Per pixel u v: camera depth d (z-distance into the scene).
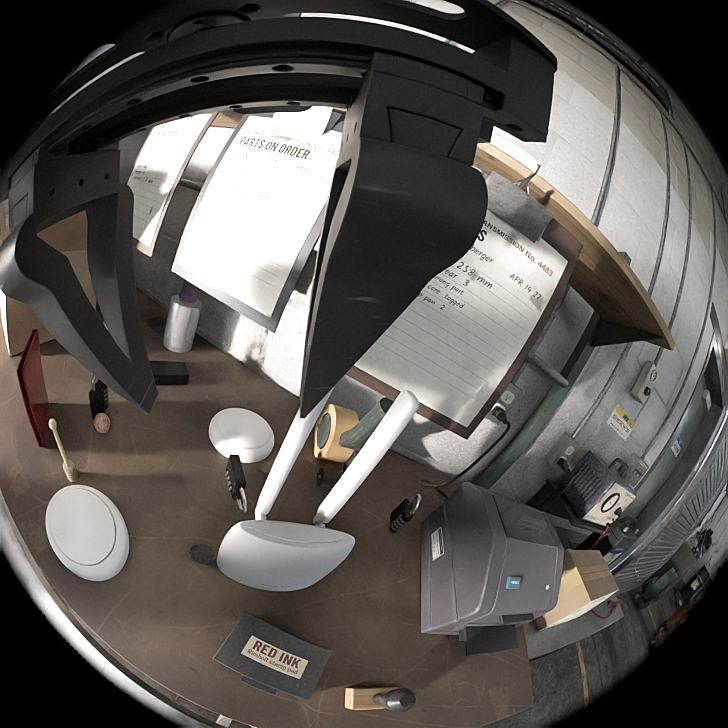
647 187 0.320
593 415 0.566
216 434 0.380
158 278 0.635
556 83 0.282
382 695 0.091
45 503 0.079
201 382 0.494
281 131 0.240
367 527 0.390
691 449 0.587
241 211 0.278
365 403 0.647
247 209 0.277
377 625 0.217
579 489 0.514
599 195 0.379
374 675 0.135
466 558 0.267
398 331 0.296
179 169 0.265
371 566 0.316
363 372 0.316
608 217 0.408
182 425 0.369
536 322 0.269
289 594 0.221
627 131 0.259
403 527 0.394
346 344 0.055
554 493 0.567
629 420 0.544
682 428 0.625
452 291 0.275
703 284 0.323
